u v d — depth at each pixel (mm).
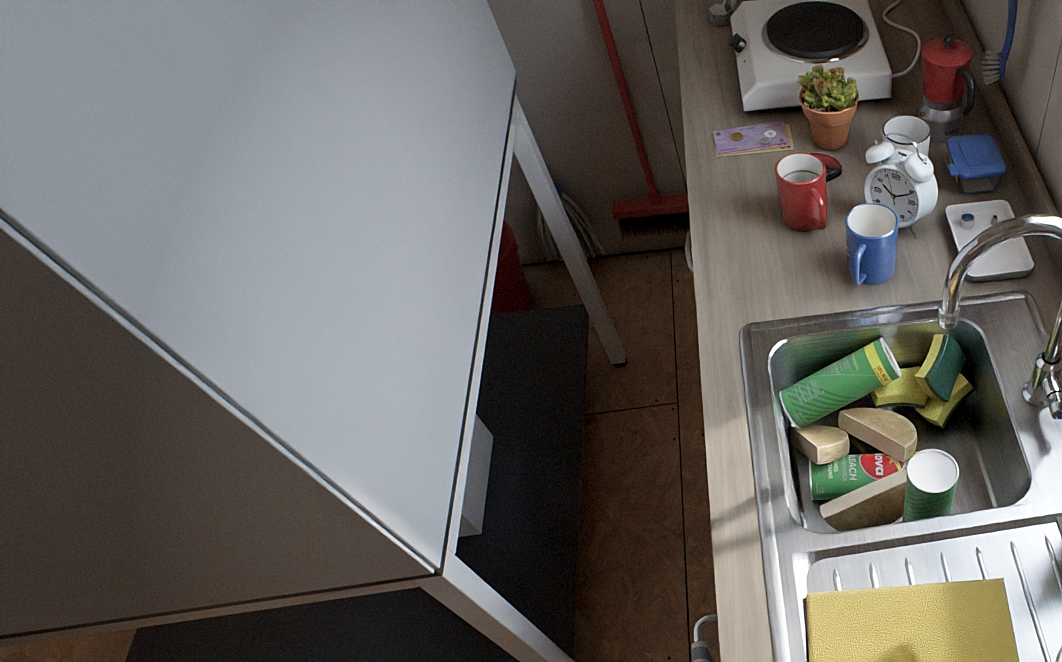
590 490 1961
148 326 539
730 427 1003
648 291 2348
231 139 651
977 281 1146
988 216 1234
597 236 2354
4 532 699
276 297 681
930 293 1141
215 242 615
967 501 1119
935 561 907
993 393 1077
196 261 592
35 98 478
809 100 1249
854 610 861
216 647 1490
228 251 629
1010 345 1084
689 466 2004
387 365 852
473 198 1170
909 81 1444
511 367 1881
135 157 548
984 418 1130
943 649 841
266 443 655
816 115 1249
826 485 1069
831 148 1318
